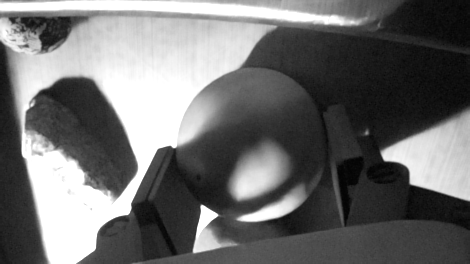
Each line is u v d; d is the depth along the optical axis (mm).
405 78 130
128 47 148
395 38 72
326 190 163
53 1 82
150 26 141
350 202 102
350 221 85
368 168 98
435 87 129
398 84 132
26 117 159
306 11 72
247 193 119
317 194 165
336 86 138
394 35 72
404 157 147
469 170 142
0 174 202
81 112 170
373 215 84
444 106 132
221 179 116
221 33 137
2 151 193
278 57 138
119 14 83
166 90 155
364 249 66
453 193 149
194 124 118
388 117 140
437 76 127
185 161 121
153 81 154
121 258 100
